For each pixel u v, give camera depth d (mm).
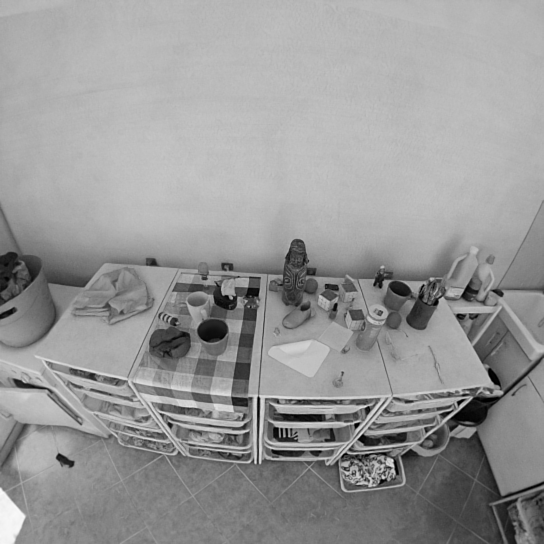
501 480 1029
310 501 1162
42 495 947
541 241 1203
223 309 1041
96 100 903
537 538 635
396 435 1143
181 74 866
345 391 763
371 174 1078
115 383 850
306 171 1086
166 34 773
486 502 1018
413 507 1082
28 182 1106
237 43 803
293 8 724
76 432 1329
